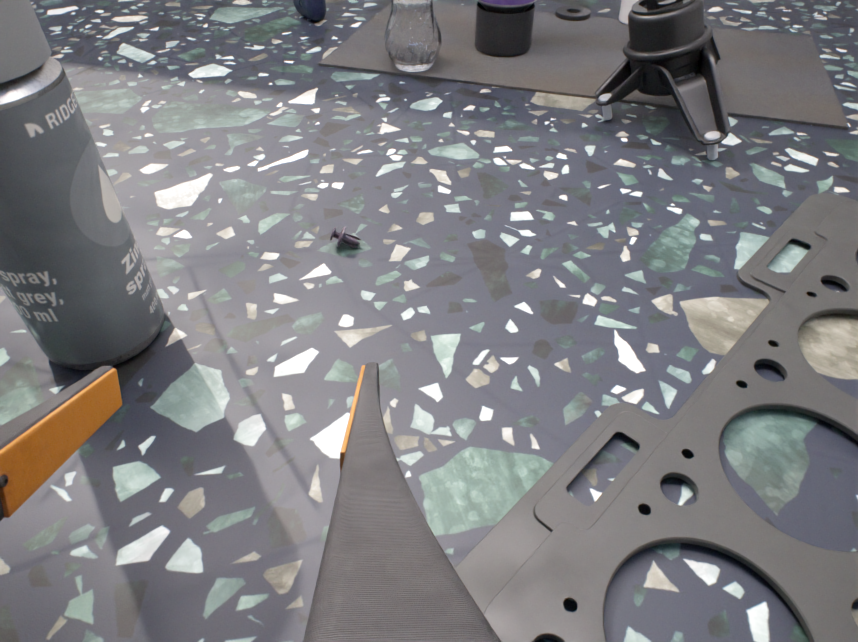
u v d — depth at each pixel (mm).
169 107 581
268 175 487
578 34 721
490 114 568
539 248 414
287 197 463
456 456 292
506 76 628
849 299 364
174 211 449
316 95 601
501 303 373
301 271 397
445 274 394
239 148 520
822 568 244
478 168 494
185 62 666
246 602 242
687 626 235
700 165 497
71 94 267
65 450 149
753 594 244
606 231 429
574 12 778
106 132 543
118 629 235
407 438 300
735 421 307
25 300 295
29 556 256
